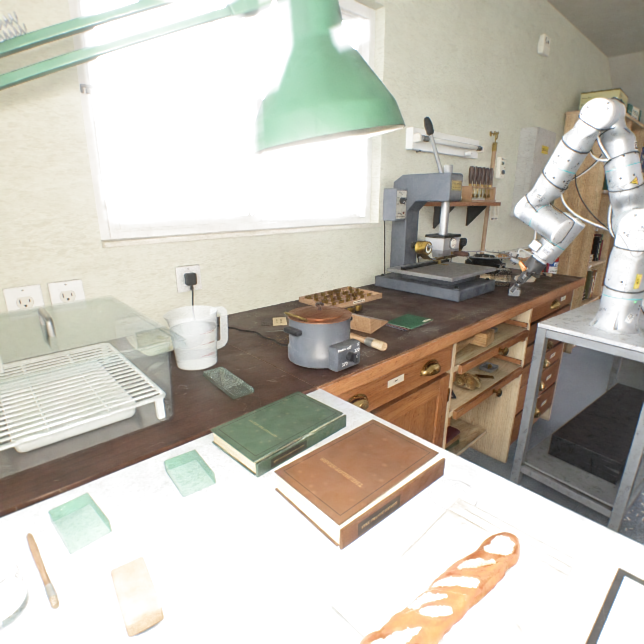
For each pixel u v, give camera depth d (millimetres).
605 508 1411
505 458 1991
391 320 1324
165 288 1262
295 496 528
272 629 376
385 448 607
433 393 1312
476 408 2058
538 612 387
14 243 973
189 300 1326
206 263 1337
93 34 1024
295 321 960
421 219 2094
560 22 2700
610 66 3552
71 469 605
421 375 1229
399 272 1731
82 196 1051
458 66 2020
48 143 973
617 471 1493
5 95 894
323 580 427
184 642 363
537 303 1671
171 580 426
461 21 1957
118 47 333
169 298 1278
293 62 360
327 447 610
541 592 408
